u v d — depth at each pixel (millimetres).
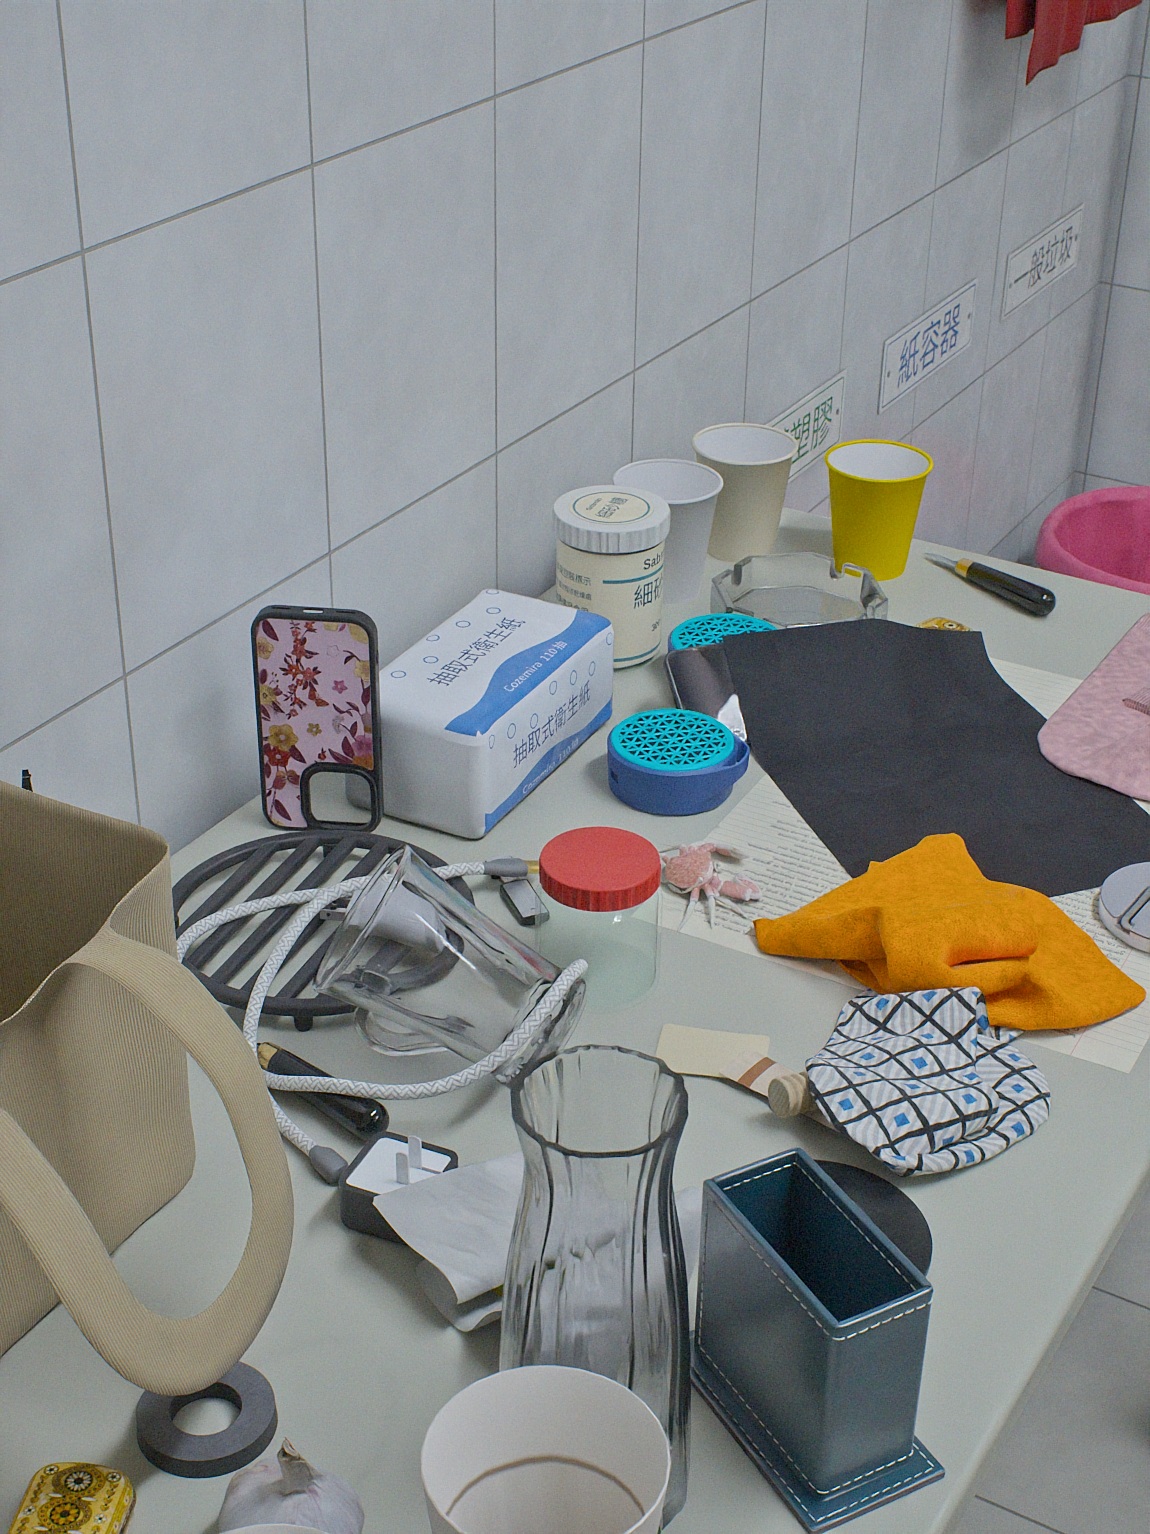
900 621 1642
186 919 1261
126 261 1198
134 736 1316
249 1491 874
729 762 1398
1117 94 2614
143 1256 1050
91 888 1043
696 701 1475
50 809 1033
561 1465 841
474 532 1596
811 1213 965
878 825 1393
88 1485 905
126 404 1230
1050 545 2578
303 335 1354
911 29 2035
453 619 1454
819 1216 960
